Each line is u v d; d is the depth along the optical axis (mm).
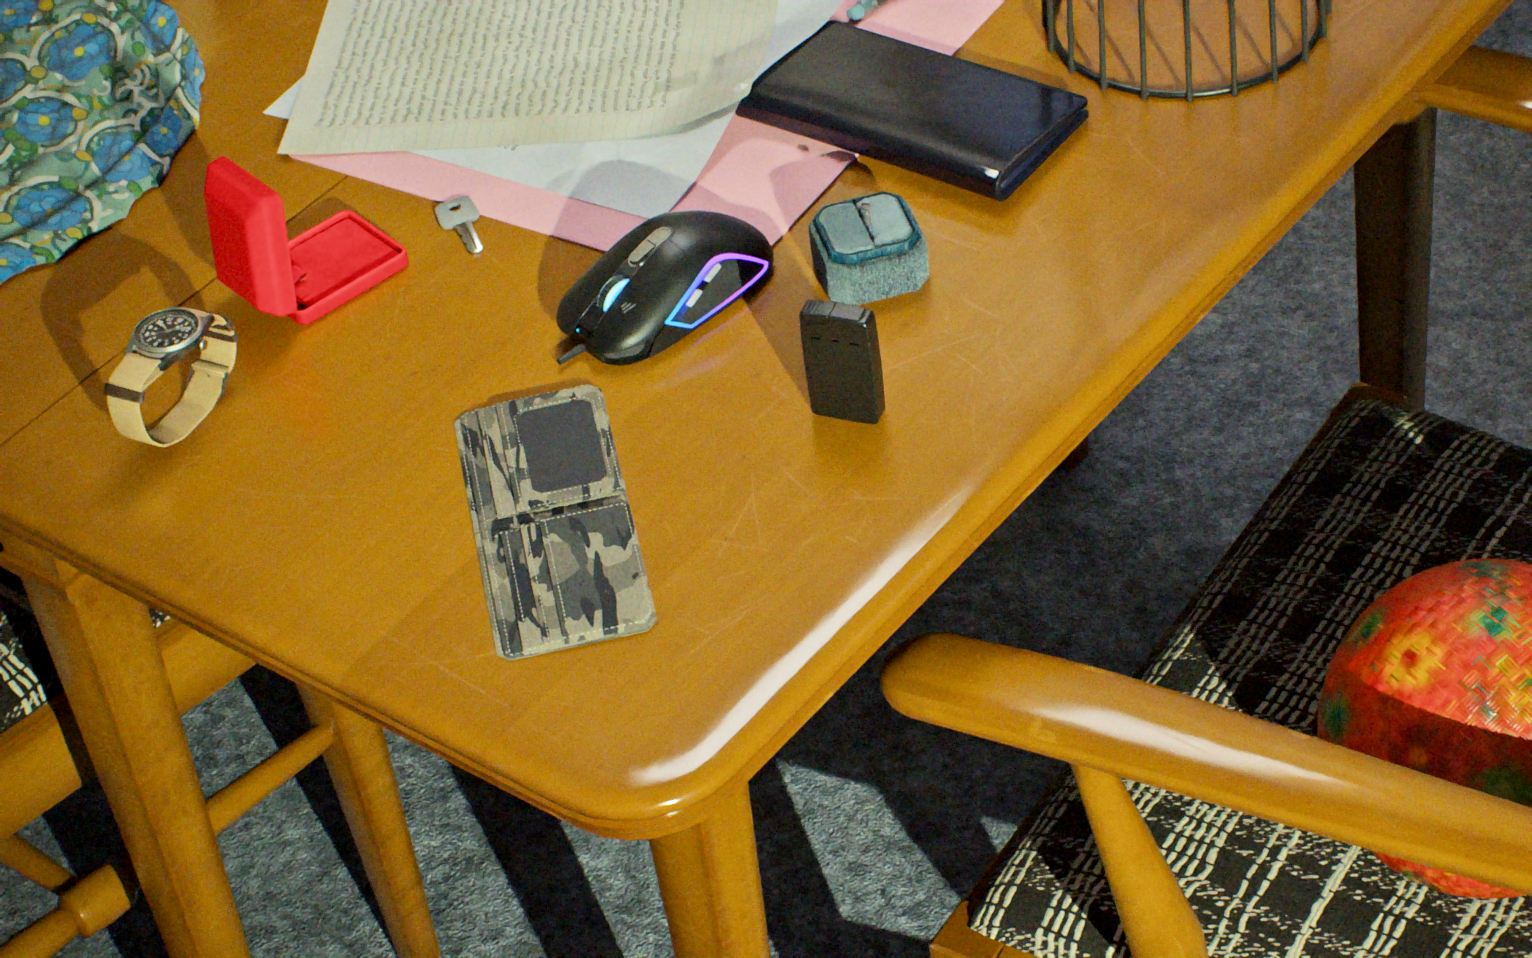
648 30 1957
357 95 1935
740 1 1970
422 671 1577
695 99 1890
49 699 2053
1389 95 1853
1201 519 2715
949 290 1755
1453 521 2002
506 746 1535
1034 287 1750
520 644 1581
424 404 1724
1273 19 1839
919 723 2573
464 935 2454
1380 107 1847
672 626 1584
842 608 1583
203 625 1636
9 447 1729
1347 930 1782
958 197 1814
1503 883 1532
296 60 1973
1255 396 2823
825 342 1653
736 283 1755
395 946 2423
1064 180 1817
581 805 1510
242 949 2065
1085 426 1688
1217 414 2810
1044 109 1839
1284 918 1793
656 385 1718
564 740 1534
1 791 2043
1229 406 2816
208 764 2610
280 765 2234
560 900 2471
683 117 1876
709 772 1513
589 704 1550
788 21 1945
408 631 1598
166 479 1698
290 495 1680
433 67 1949
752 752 1528
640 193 1838
